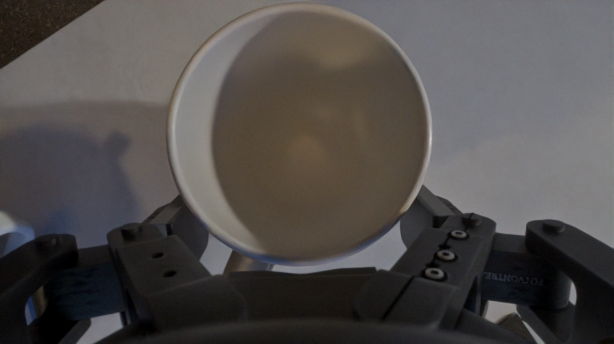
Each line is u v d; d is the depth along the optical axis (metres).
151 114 0.199
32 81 0.201
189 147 0.135
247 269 0.131
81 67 0.202
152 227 0.104
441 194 0.192
